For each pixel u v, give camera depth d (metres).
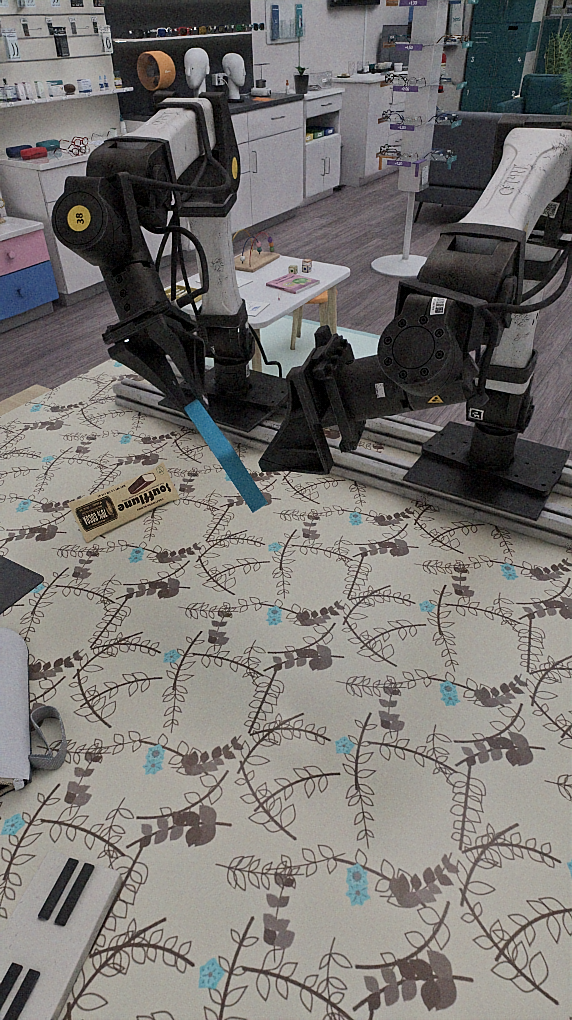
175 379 0.750
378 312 4.008
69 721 0.695
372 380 0.574
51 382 3.310
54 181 3.745
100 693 0.723
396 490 1.004
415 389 0.510
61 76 4.026
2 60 3.704
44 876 0.558
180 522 0.962
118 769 0.650
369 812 0.612
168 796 0.627
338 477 1.049
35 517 0.977
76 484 1.044
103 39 4.096
